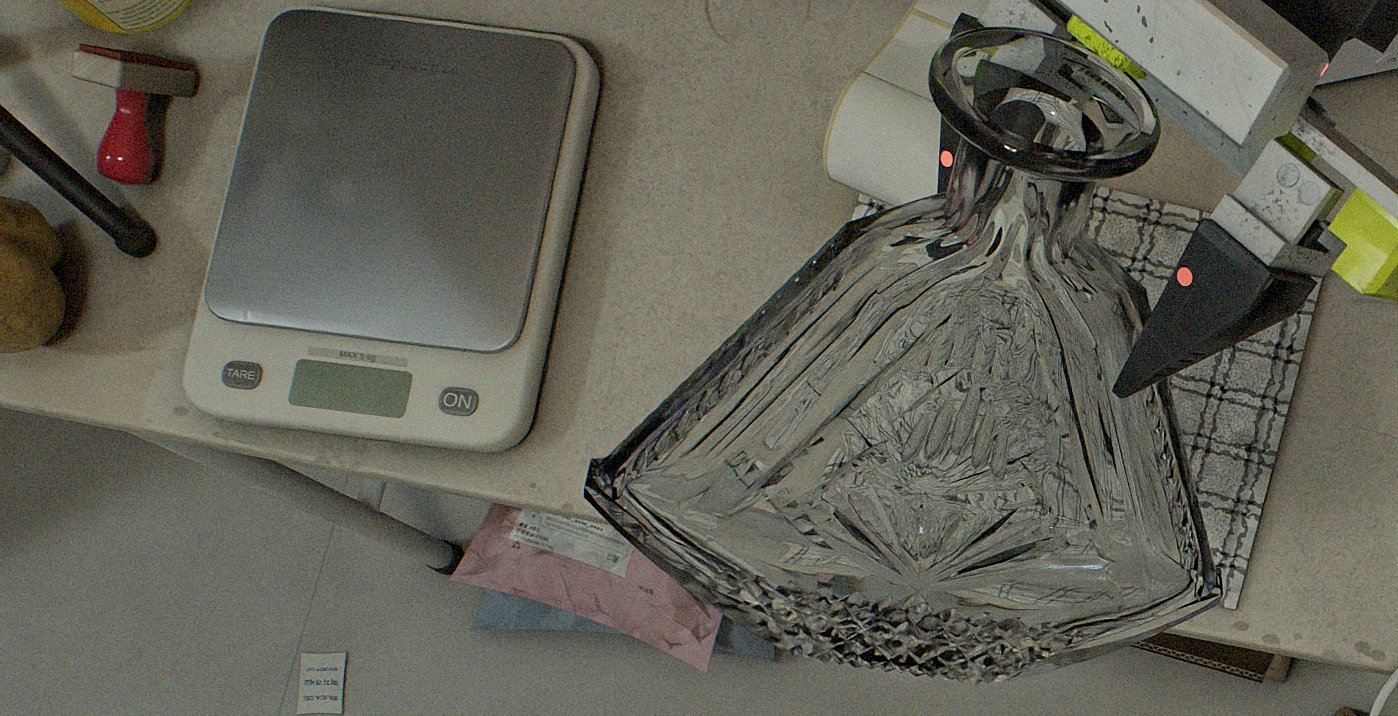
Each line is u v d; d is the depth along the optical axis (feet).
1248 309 1.685
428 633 5.491
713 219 3.175
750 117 3.207
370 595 5.508
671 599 5.146
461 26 3.154
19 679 5.451
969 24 1.759
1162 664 5.507
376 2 3.233
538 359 3.083
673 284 3.154
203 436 3.098
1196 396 3.119
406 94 3.111
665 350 3.134
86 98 3.195
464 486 3.090
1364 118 3.223
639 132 3.199
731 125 3.204
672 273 3.157
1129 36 1.526
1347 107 3.226
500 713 5.454
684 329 3.141
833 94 3.216
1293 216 1.680
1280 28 1.525
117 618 5.485
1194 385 3.123
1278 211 1.685
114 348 3.121
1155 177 3.199
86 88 3.198
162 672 5.460
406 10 3.231
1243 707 5.489
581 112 3.136
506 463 3.097
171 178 3.173
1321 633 3.068
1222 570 3.070
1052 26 1.741
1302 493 3.108
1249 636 3.066
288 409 3.037
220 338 3.055
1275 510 3.102
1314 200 1.673
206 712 5.442
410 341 3.039
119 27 3.193
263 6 3.228
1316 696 5.497
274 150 3.091
